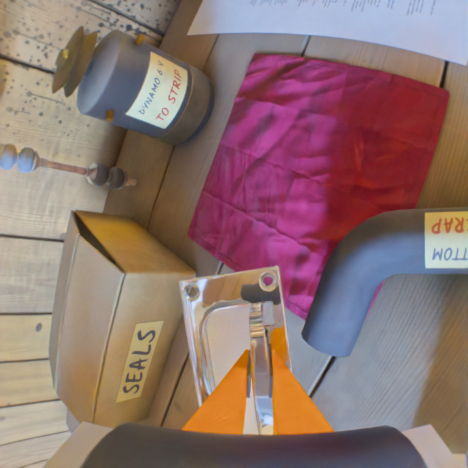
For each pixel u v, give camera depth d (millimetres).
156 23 493
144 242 407
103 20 424
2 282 479
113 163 564
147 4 461
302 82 307
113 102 299
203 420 106
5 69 350
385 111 249
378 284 222
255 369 153
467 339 192
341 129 276
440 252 178
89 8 396
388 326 238
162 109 337
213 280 187
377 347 242
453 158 211
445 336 205
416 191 230
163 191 443
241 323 196
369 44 260
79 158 511
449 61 208
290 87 316
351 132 269
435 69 217
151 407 431
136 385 386
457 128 207
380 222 209
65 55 263
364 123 261
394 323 235
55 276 564
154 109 332
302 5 311
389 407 227
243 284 185
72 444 60
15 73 364
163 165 449
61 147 478
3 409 550
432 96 220
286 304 301
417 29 224
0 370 522
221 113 381
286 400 121
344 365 259
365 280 215
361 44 265
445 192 215
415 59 229
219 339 196
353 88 270
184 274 370
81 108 310
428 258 185
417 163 230
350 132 270
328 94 287
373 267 210
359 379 248
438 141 219
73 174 515
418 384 214
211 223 374
